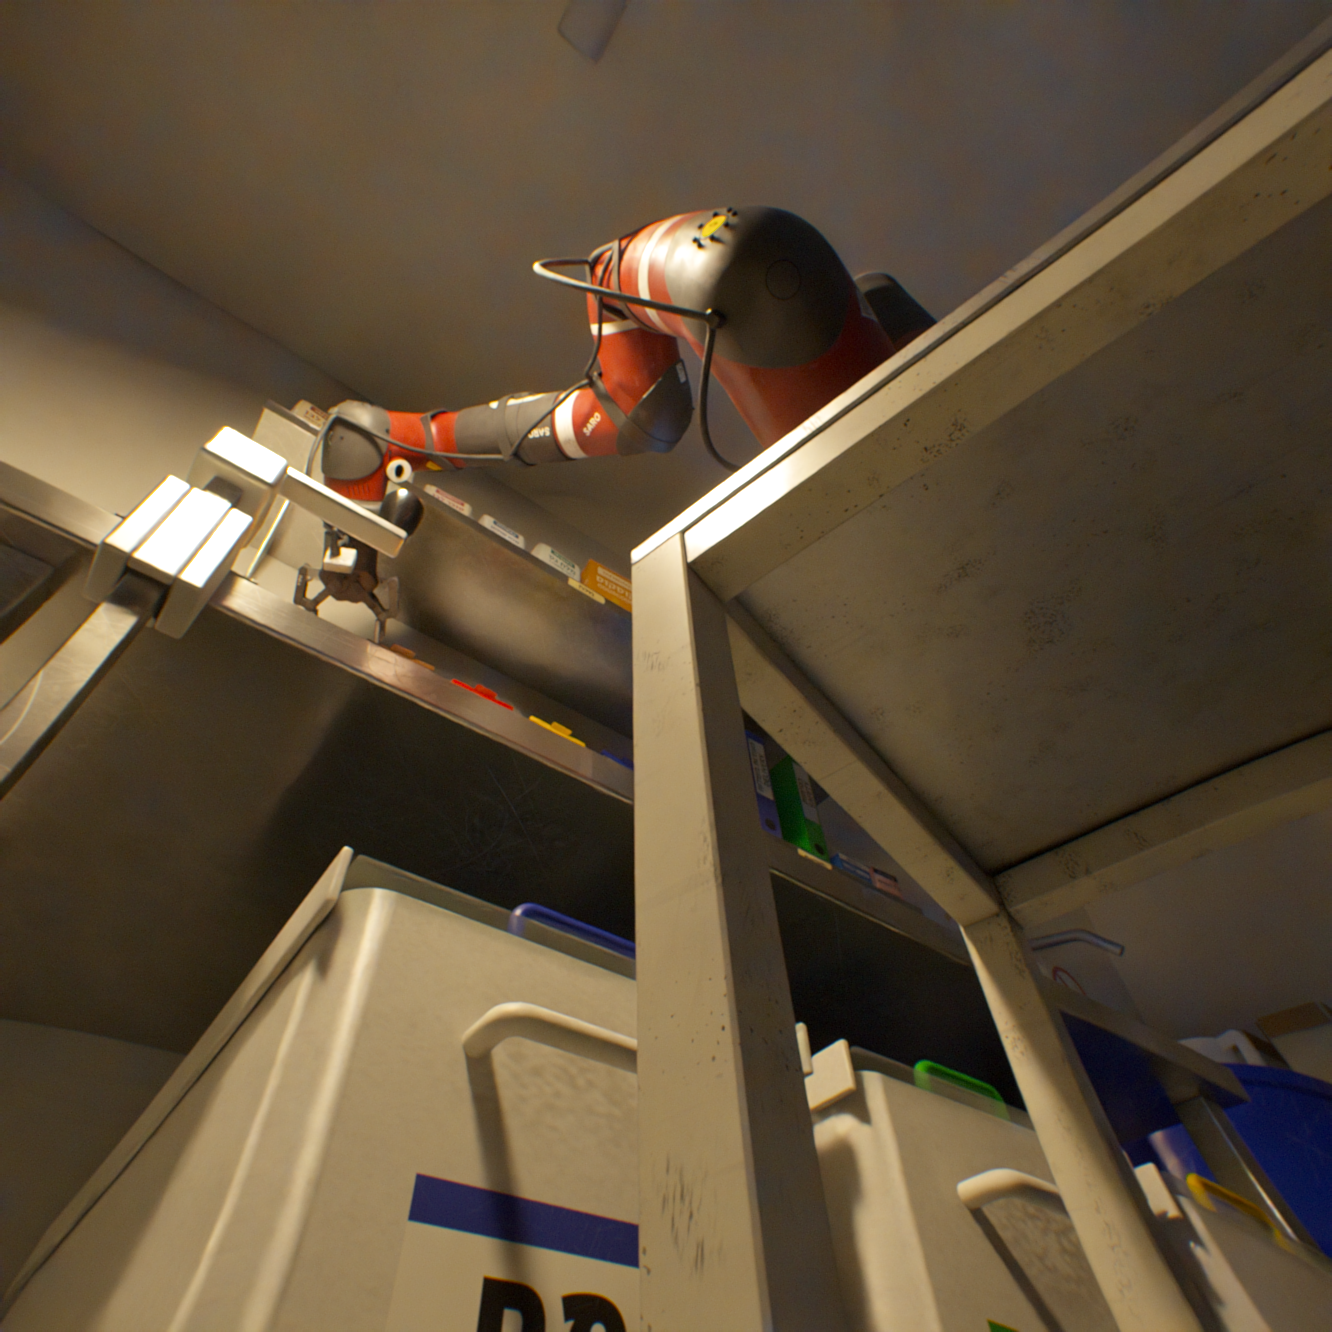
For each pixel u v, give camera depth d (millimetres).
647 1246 192
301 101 1823
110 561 489
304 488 658
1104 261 324
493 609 1676
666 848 275
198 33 1766
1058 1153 476
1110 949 1714
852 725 514
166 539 512
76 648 439
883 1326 494
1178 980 2601
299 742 651
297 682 613
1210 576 452
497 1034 407
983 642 476
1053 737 525
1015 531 431
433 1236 356
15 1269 799
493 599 1661
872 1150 561
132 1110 895
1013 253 2048
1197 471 413
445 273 2041
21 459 1382
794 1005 918
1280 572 452
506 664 1766
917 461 369
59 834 710
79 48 1793
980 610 462
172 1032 918
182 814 699
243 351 2007
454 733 649
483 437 1169
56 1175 838
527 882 770
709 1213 188
